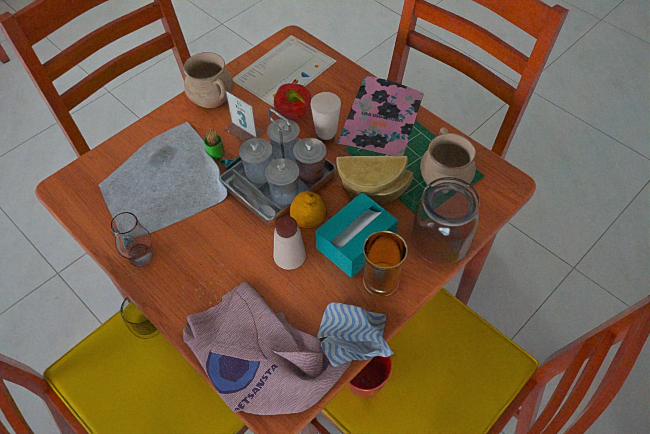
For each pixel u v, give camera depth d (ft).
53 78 4.854
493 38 4.905
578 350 3.765
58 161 7.464
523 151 7.504
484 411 4.209
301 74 4.731
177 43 5.495
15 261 6.657
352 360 3.411
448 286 6.446
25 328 6.204
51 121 7.847
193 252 3.822
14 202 7.113
